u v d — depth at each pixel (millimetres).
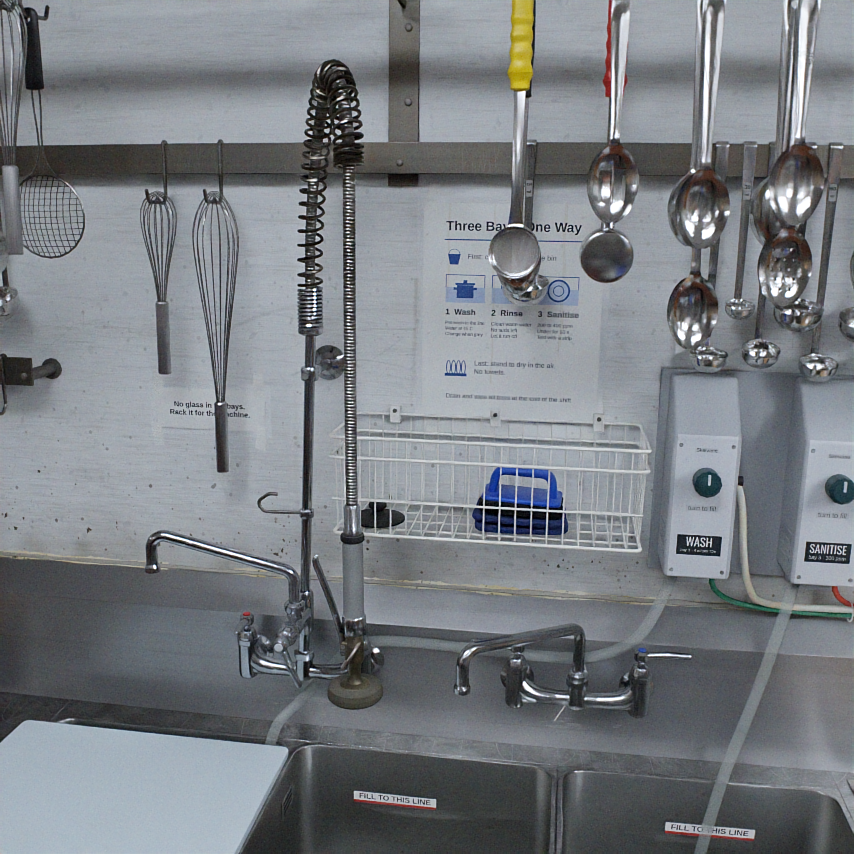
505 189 1478
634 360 1507
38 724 1632
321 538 1665
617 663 1557
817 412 1403
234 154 1497
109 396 1667
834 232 1415
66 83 1549
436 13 1433
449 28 1435
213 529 1695
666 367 1502
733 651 1520
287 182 1529
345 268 1184
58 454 1710
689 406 1432
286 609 1489
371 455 1615
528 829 1582
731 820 1519
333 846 1653
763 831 1515
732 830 1523
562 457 1562
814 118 1382
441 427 1580
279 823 1511
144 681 1712
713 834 1530
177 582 1700
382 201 1512
